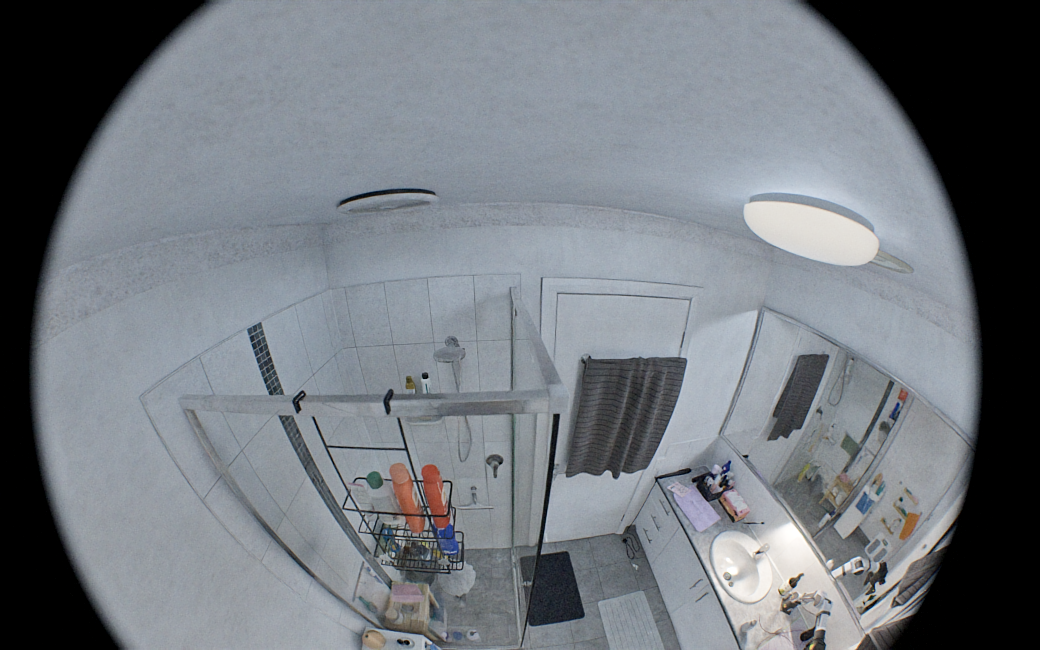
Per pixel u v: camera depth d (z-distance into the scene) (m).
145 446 0.258
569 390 1.443
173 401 0.353
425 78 0.135
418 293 1.172
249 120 0.107
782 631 0.574
